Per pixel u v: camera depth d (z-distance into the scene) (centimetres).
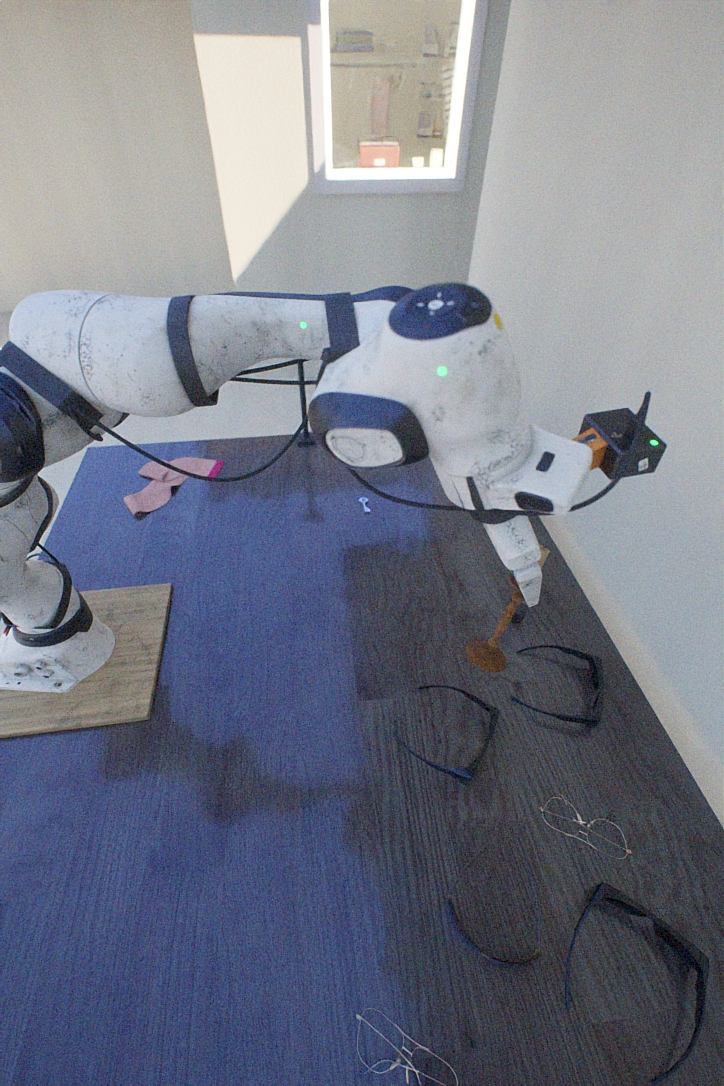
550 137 125.8
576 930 67.9
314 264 328.7
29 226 427.4
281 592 113.5
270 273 328.6
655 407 98.3
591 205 112.1
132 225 437.5
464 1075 60.3
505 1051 61.8
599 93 106.0
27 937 69.1
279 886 73.6
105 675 96.3
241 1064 60.7
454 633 106.0
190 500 136.4
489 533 49.9
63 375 45.9
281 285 334.8
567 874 75.1
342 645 103.5
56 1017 63.5
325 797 82.4
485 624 107.8
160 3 349.1
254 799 82.0
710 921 71.3
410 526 129.9
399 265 336.8
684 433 91.6
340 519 131.5
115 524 129.1
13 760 86.1
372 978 66.4
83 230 434.9
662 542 100.0
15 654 90.1
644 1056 61.6
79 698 92.9
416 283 346.8
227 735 89.7
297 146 284.0
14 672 90.2
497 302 165.9
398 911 71.6
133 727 90.5
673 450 94.7
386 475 145.5
